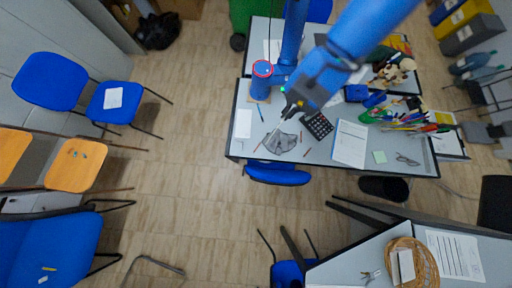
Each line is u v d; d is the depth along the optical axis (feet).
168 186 4.592
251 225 4.380
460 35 6.051
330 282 2.081
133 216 4.321
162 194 4.521
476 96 5.161
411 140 2.757
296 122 2.762
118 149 4.852
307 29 3.459
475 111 5.865
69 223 3.005
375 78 2.860
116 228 4.218
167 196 4.510
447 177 5.039
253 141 2.623
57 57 3.047
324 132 2.662
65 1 3.599
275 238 4.309
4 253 2.670
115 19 4.495
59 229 2.967
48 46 3.399
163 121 5.191
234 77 5.833
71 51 3.829
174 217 4.357
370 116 2.525
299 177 2.347
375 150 2.670
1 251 2.635
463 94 6.080
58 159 3.377
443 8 6.728
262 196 4.621
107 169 4.662
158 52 6.032
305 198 4.656
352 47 0.628
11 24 2.856
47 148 3.578
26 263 2.799
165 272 3.976
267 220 4.435
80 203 4.360
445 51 6.532
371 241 2.249
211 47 6.216
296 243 4.294
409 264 2.108
